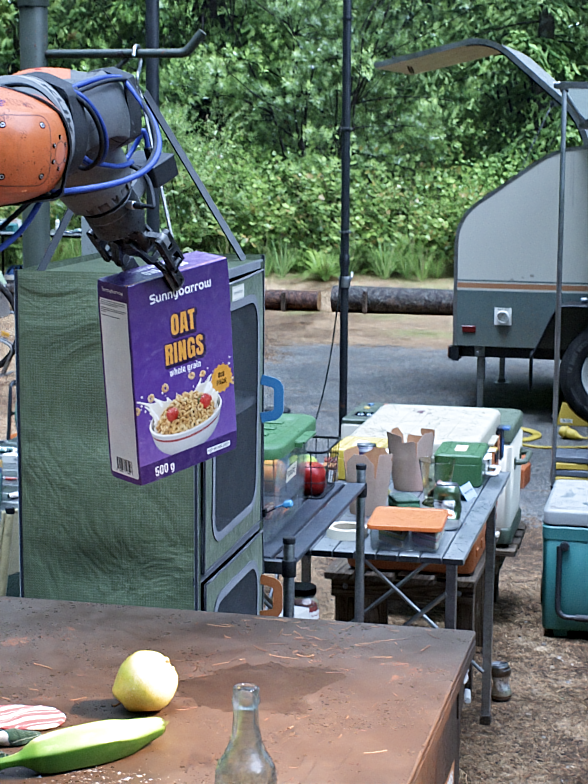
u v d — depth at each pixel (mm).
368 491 4330
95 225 2234
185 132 17660
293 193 18455
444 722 2222
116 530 2735
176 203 16896
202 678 2302
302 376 11657
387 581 4919
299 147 18219
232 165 16636
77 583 2774
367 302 15481
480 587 5631
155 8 3960
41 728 2091
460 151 20166
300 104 17185
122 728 1999
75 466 2739
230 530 2889
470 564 5086
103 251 2336
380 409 5590
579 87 7784
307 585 3863
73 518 2751
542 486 8176
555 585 5721
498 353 10123
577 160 9785
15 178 1720
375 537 4129
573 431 9368
